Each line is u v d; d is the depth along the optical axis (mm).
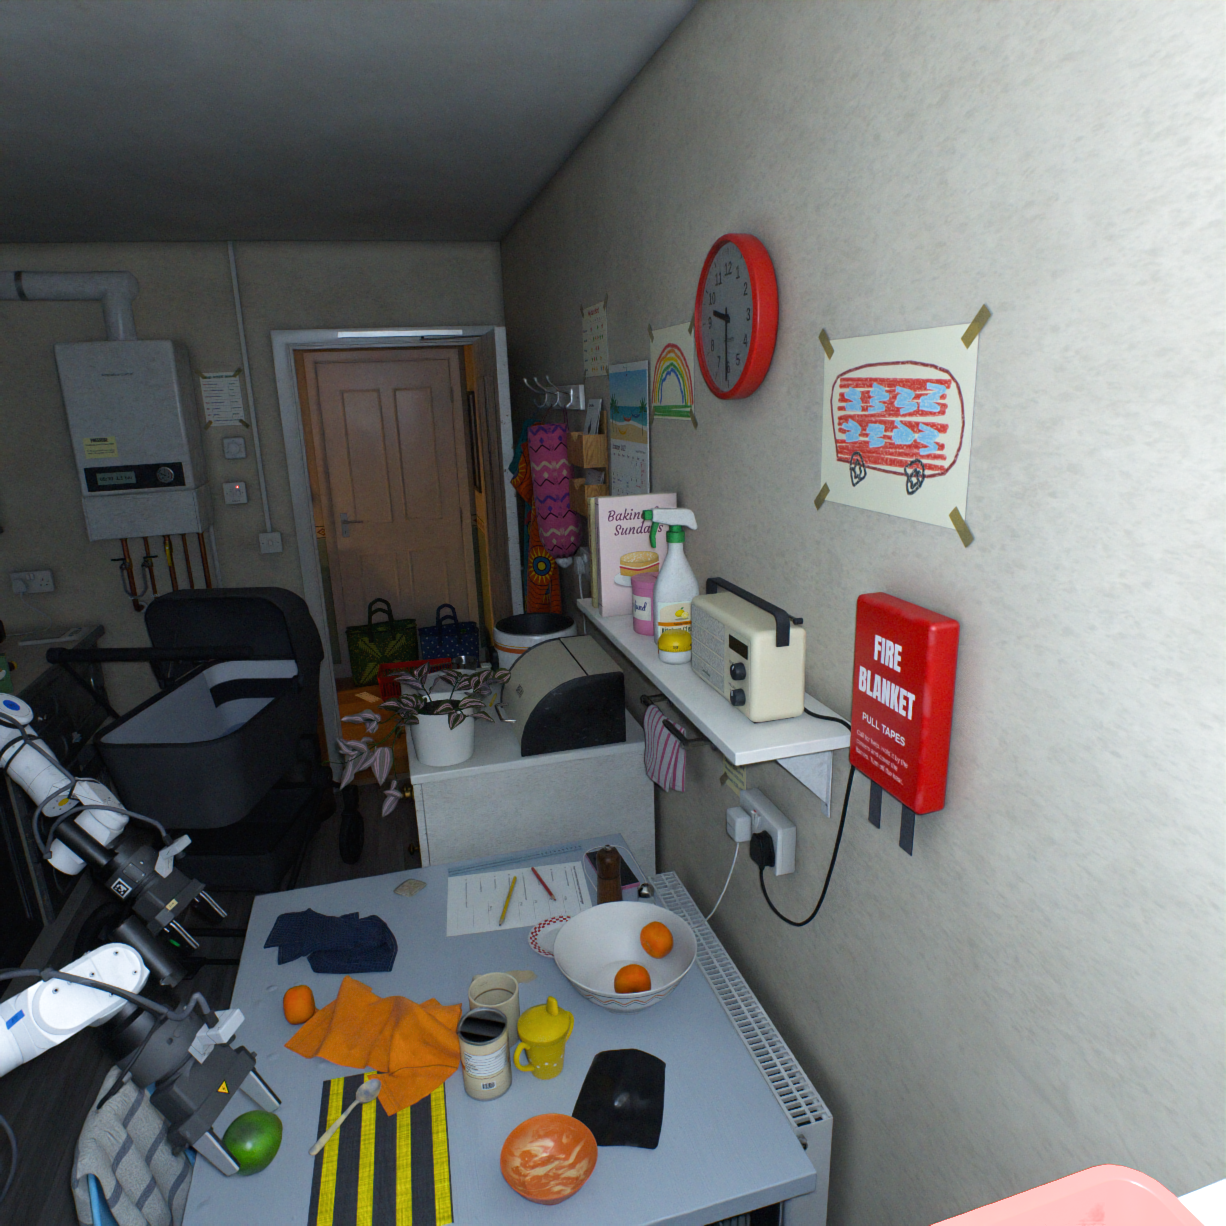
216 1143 888
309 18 1342
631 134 1722
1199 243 579
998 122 749
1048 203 705
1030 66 705
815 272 1086
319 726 3499
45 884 2624
